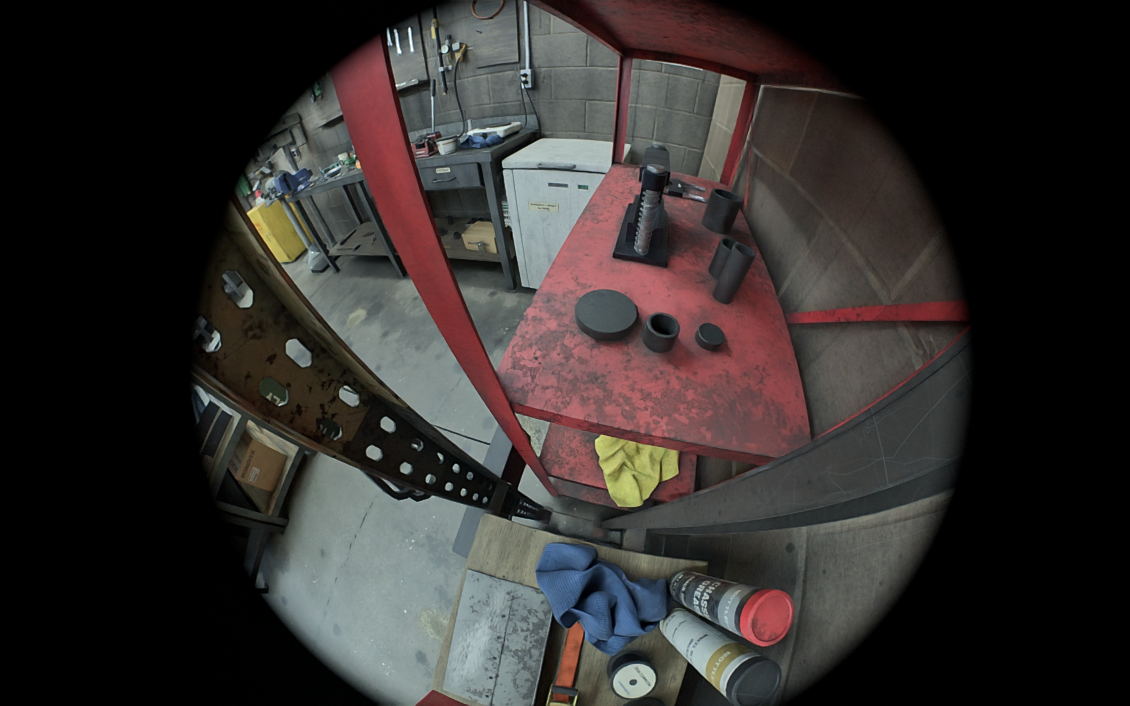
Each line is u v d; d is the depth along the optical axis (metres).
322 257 2.097
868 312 0.196
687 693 0.265
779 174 0.420
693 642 0.211
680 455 0.647
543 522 0.994
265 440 0.852
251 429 0.823
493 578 0.347
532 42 0.835
